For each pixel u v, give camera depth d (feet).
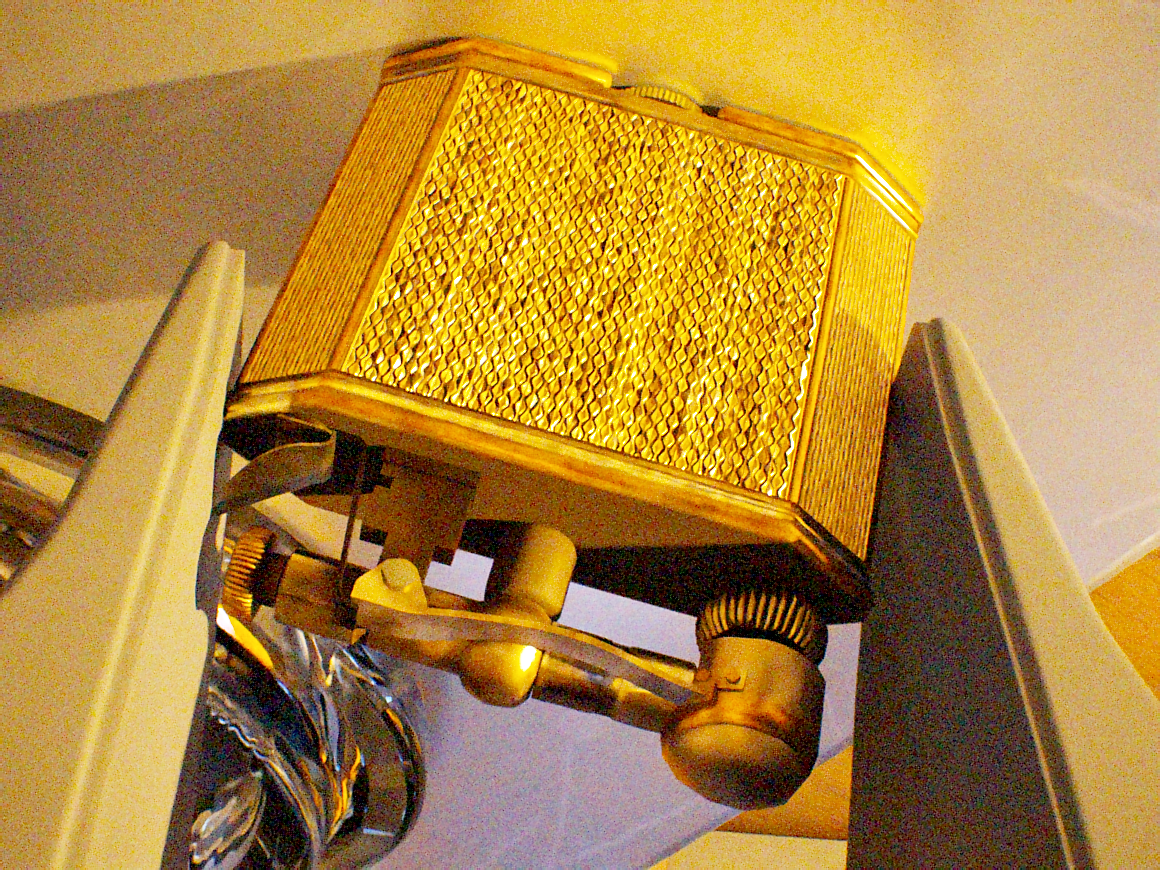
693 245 0.411
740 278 0.407
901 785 0.383
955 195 0.449
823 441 0.385
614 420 0.375
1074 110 0.419
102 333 0.570
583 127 0.430
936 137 0.436
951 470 0.365
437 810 0.765
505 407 0.373
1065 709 0.317
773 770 0.346
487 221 0.405
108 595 0.306
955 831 0.348
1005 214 0.449
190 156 0.500
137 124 0.494
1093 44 0.403
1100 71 0.408
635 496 0.363
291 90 0.473
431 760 0.732
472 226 0.403
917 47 0.417
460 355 0.379
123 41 0.471
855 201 0.433
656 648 0.633
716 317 0.398
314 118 0.479
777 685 0.352
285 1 0.449
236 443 0.380
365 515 0.358
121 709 0.291
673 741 0.354
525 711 0.685
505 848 0.778
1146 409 0.489
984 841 0.332
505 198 0.410
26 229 0.539
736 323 0.399
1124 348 0.474
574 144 0.426
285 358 0.381
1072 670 0.324
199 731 0.396
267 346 0.387
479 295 0.391
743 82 0.437
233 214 0.514
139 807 0.320
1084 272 0.457
